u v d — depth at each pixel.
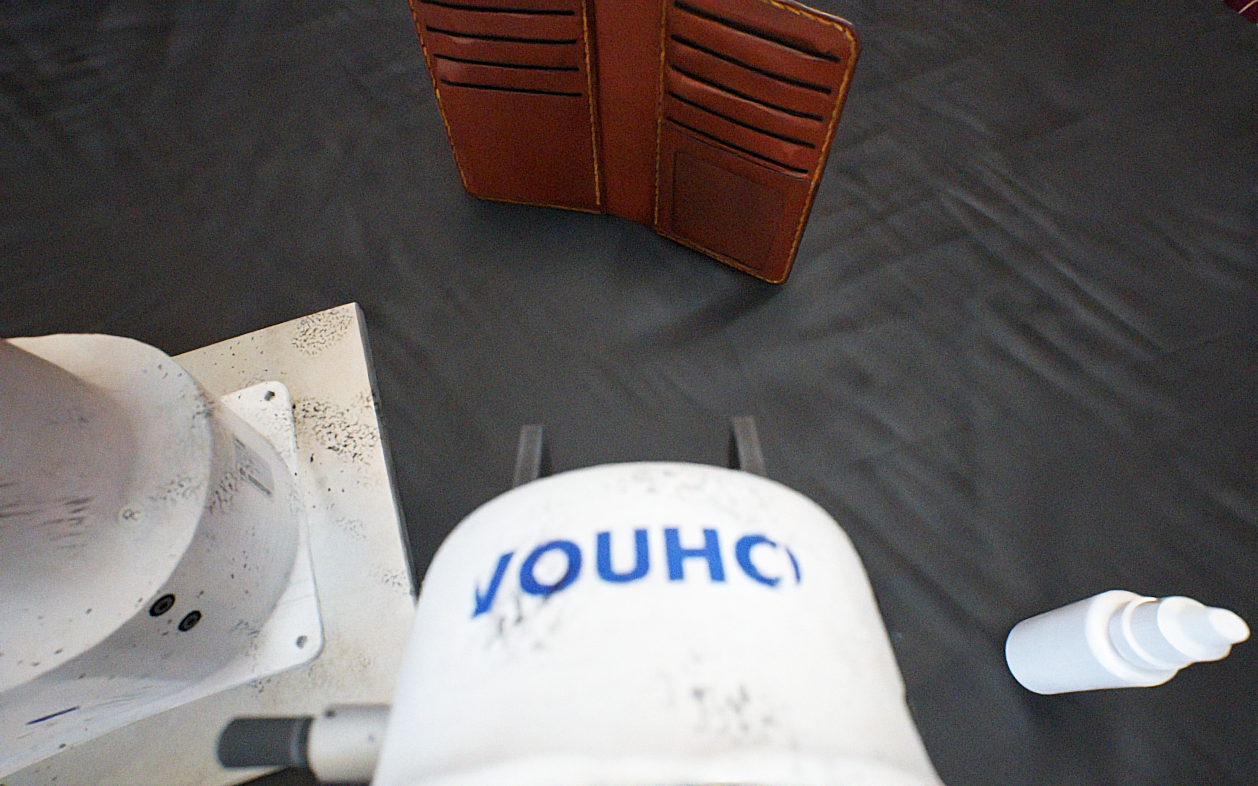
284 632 0.268
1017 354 0.342
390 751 0.085
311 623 0.269
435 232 0.370
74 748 0.256
